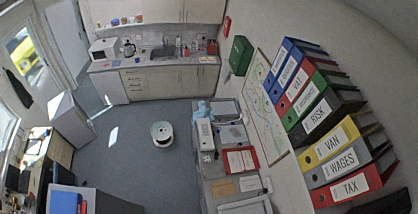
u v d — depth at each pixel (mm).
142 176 2112
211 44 2452
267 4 1072
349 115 354
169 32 2448
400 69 268
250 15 1388
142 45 2535
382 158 285
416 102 214
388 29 251
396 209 230
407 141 253
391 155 295
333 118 456
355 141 331
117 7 1868
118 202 1113
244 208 1060
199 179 2119
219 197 1280
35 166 1175
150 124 2669
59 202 629
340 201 355
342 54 544
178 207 1925
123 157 2235
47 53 1894
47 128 1455
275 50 1095
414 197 169
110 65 2167
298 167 588
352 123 343
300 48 582
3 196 648
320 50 616
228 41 2110
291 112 639
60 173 1119
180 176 2202
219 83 2740
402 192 210
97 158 2134
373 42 365
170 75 2535
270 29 1110
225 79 2177
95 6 1723
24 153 1155
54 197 635
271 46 1139
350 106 416
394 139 314
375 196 360
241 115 1714
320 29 643
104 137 2377
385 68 337
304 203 822
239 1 1576
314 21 668
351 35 467
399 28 129
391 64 305
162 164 2274
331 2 514
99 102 2802
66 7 1941
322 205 431
